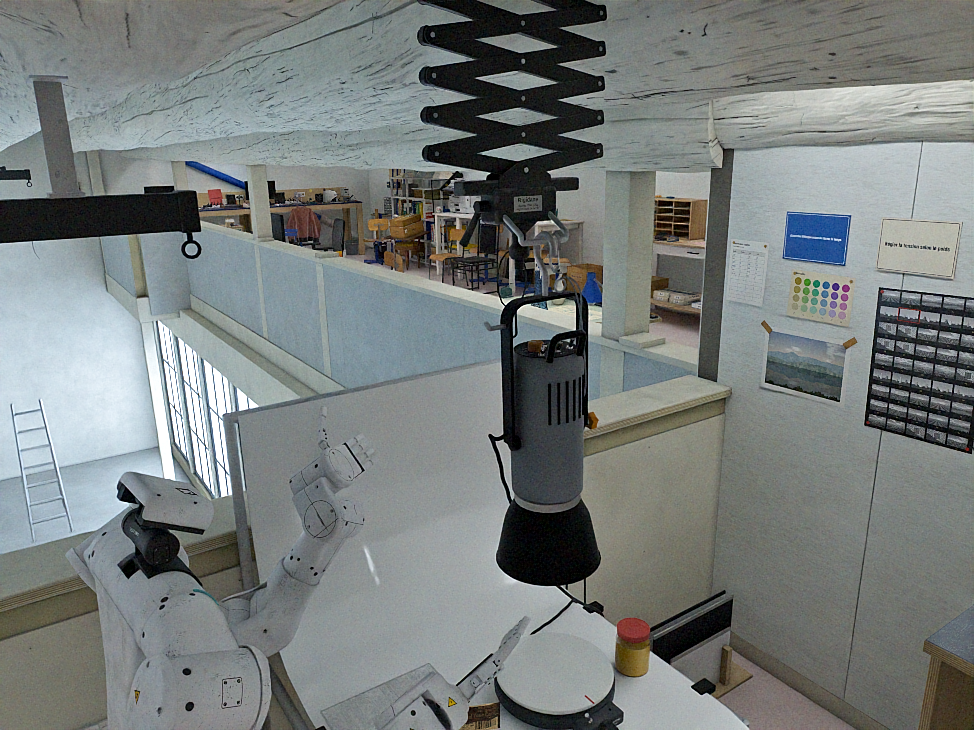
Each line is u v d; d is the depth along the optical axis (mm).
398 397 1740
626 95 1546
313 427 1632
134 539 1022
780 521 2513
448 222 12481
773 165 2307
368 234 15002
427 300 4644
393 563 1781
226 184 13233
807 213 2236
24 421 12254
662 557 2604
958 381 1960
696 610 2551
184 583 987
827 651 2444
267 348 7658
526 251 1191
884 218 2047
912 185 1974
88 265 12279
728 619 2616
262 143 5969
